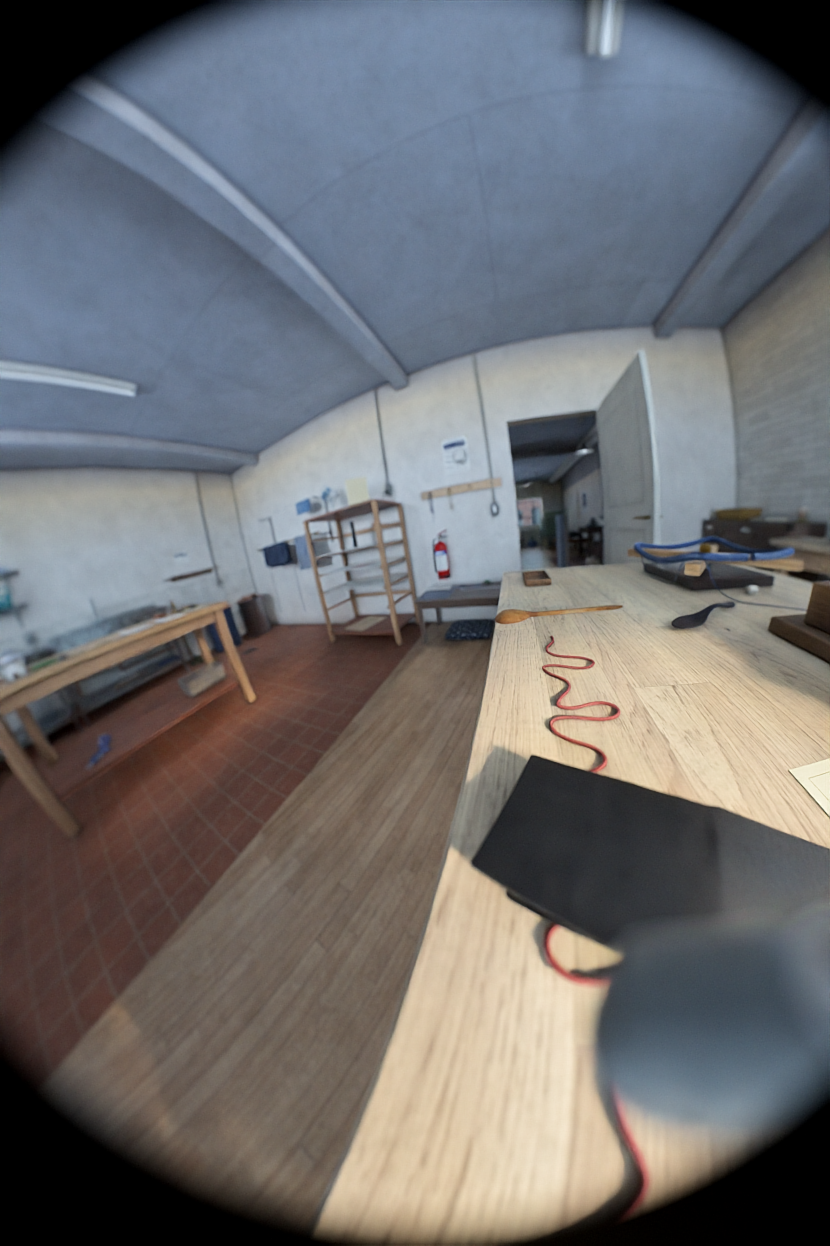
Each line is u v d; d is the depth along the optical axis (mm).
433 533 2639
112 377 844
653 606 342
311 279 848
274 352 1410
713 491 1577
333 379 1989
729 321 932
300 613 3721
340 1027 219
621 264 828
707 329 1104
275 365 1555
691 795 89
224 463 2966
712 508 1624
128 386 974
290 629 3587
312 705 1616
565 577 623
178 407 1509
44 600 1154
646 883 54
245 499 3437
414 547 2759
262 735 1319
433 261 945
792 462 870
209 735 1304
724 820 60
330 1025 219
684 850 58
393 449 2479
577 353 1631
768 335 682
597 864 68
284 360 1536
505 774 141
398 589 2990
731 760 94
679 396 1440
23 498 878
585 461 5862
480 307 1351
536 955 52
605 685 201
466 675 1760
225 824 737
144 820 655
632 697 176
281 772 1044
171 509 2528
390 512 2720
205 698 1392
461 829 112
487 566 2562
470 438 2210
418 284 1110
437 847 687
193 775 970
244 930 394
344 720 1434
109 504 1759
